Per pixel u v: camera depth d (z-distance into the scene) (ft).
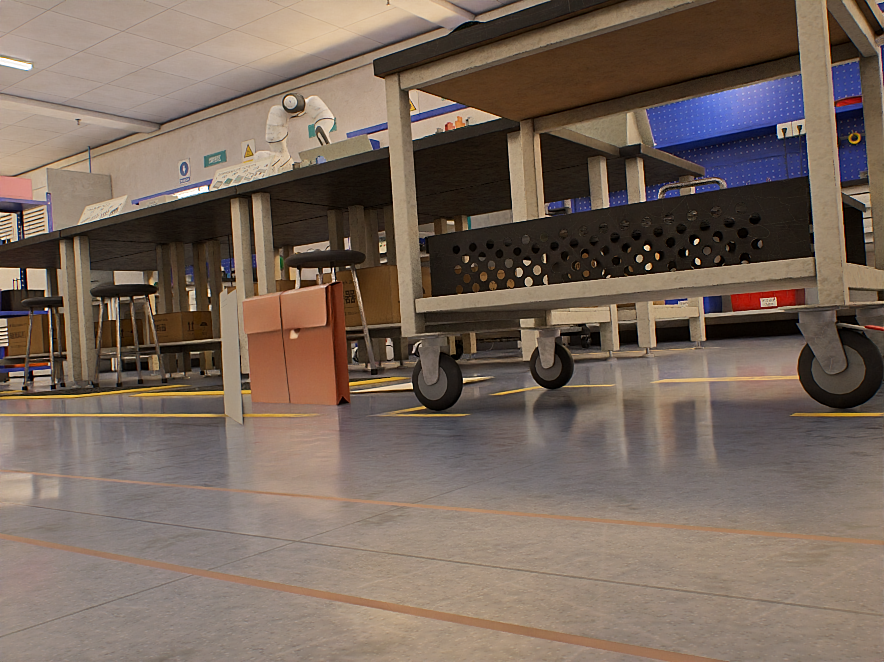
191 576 1.493
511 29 4.046
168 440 3.961
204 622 1.231
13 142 30.688
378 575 1.419
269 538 1.754
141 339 14.843
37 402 9.060
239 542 1.735
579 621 1.128
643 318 10.005
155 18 20.386
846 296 3.268
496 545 1.567
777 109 17.165
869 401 3.557
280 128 14.380
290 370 6.026
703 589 1.225
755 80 4.834
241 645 1.123
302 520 1.915
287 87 25.738
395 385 7.240
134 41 21.769
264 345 6.318
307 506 2.080
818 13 3.258
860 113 15.963
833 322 3.325
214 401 6.958
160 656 1.101
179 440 3.926
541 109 5.519
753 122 17.461
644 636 1.056
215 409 5.947
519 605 1.212
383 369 12.217
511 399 5.022
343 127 24.577
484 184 11.132
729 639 1.026
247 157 27.112
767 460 2.282
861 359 3.282
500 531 1.677
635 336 19.319
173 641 1.157
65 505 2.331
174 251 14.608
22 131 29.339
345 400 5.636
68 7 19.379
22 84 24.446
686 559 1.386
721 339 16.239
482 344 21.862
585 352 13.797
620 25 3.789
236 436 3.934
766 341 12.972
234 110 27.439
